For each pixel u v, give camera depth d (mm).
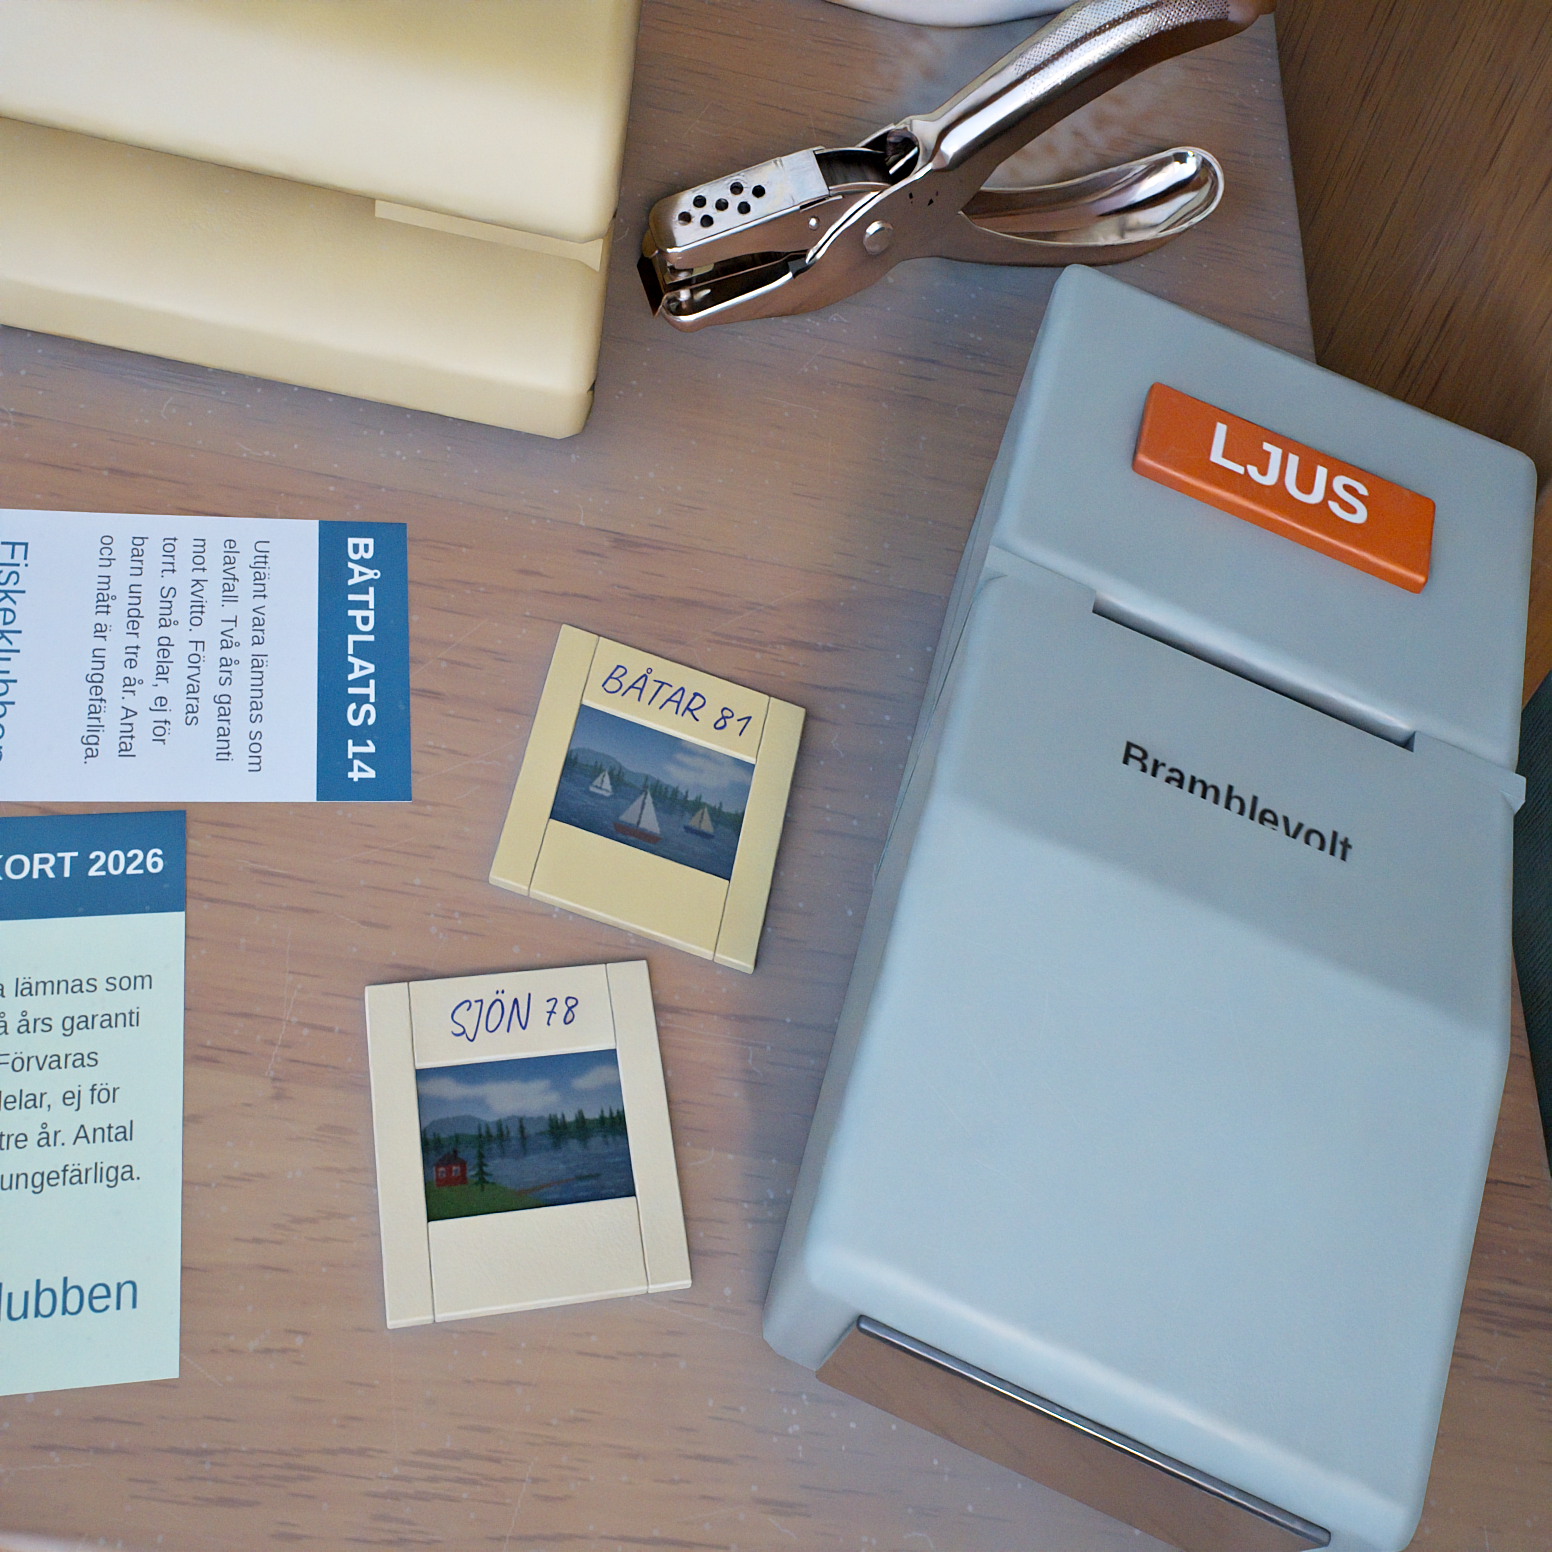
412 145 364
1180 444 319
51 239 375
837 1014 352
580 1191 326
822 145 462
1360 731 301
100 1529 290
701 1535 305
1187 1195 266
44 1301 303
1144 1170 266
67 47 357
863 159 422
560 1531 301
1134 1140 267
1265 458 321
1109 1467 275
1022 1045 269
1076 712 291
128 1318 305
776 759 373
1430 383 393
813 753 379
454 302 383
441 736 365
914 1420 303
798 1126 340
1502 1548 327
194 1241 312
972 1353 262
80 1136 317
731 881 359
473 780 362
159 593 369
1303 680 305
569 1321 317
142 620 365
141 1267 309
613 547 394
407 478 393
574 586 387
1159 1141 267
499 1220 320
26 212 374
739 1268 326
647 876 356
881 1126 265
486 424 403
